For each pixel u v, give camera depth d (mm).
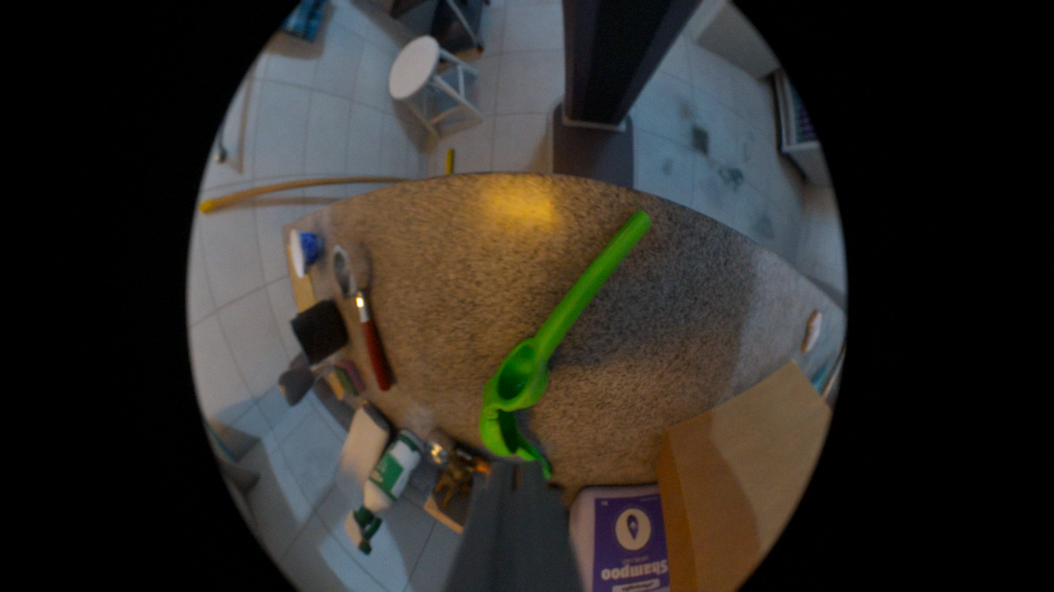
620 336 161
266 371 256
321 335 224
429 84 707
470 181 150
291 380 263
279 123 168
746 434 95
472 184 151
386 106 582
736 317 119
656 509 175
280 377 238
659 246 129
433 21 522
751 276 101
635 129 537
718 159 575
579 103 454
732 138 481
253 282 216
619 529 169
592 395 188
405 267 195
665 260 131
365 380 322
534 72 715
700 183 670
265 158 169
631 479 229
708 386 149
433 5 464
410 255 189
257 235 211
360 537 125
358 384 314
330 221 212
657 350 155
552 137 637
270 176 208
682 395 162
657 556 110
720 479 85
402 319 222
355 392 303
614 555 136
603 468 229
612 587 96
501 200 150
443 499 242
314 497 183
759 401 105
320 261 252
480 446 272
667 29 106
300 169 312
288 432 268
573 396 194
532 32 610
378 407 347
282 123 179
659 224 124
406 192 167
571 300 135
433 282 191
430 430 300
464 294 186
